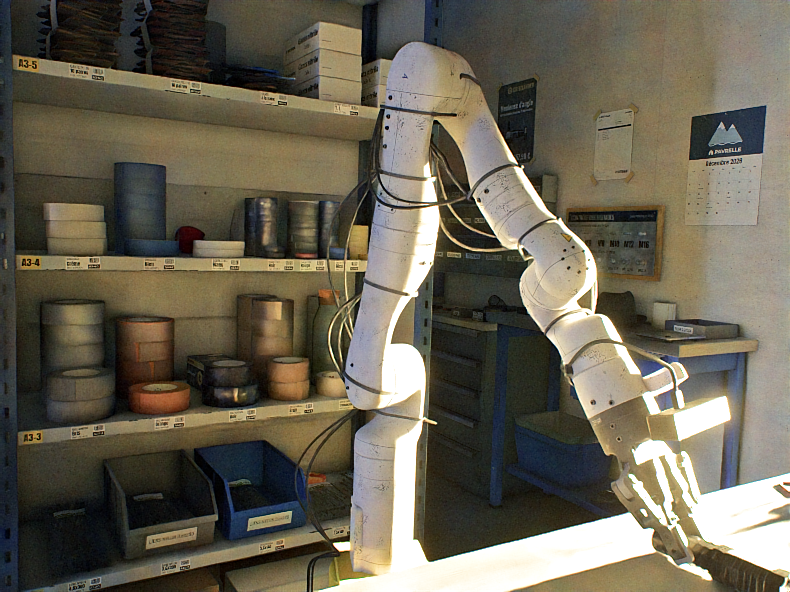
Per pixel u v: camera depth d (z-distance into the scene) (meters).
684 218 2.750
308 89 1.770
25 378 1.765
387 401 0.989
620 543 0.789
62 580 1.501
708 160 2.654
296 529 1.794
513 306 3.509
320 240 1.839
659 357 2.360
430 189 0.922
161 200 1.688
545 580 0.696
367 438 1.004
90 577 1.517
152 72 1.561
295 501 1.767
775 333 2.442
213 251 1.616
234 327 2.030
